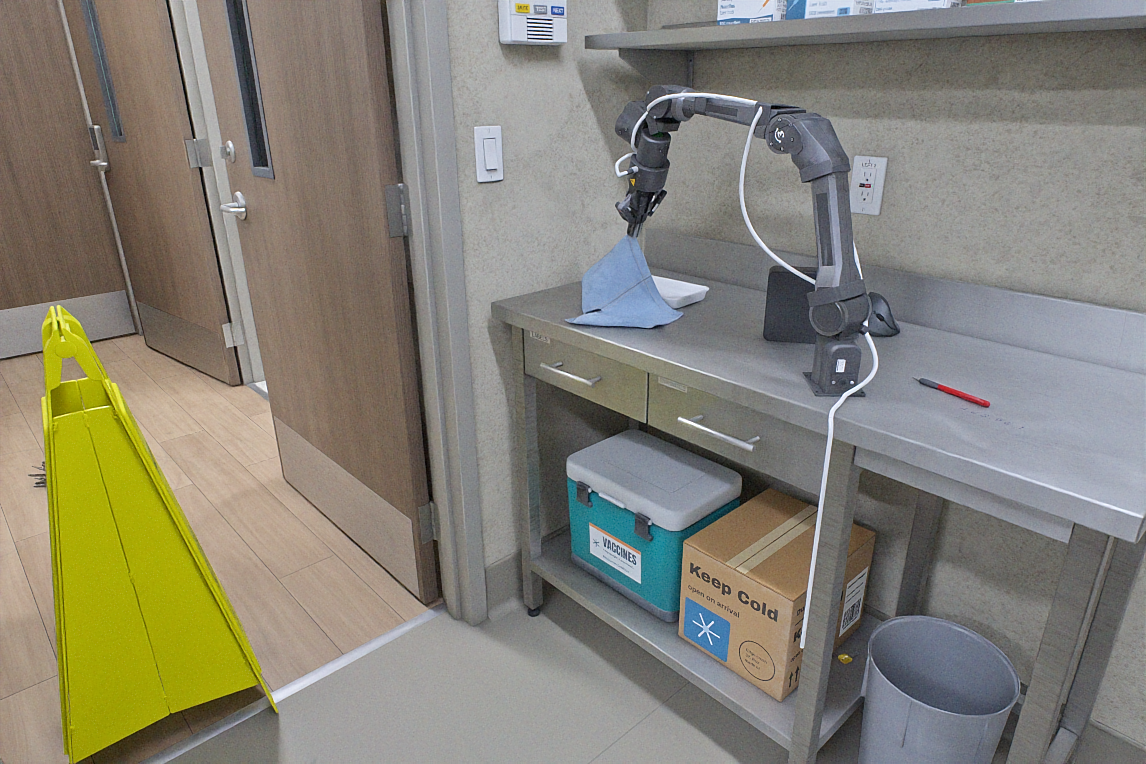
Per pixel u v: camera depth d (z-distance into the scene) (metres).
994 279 1.386
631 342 1.402
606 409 2.106
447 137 1.509
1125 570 1.252
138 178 3.496
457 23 1.468
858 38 1.332
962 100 1.347
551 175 1.737
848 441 1.082
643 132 1.339
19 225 3.799
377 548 2.174
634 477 1.705
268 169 2.035
